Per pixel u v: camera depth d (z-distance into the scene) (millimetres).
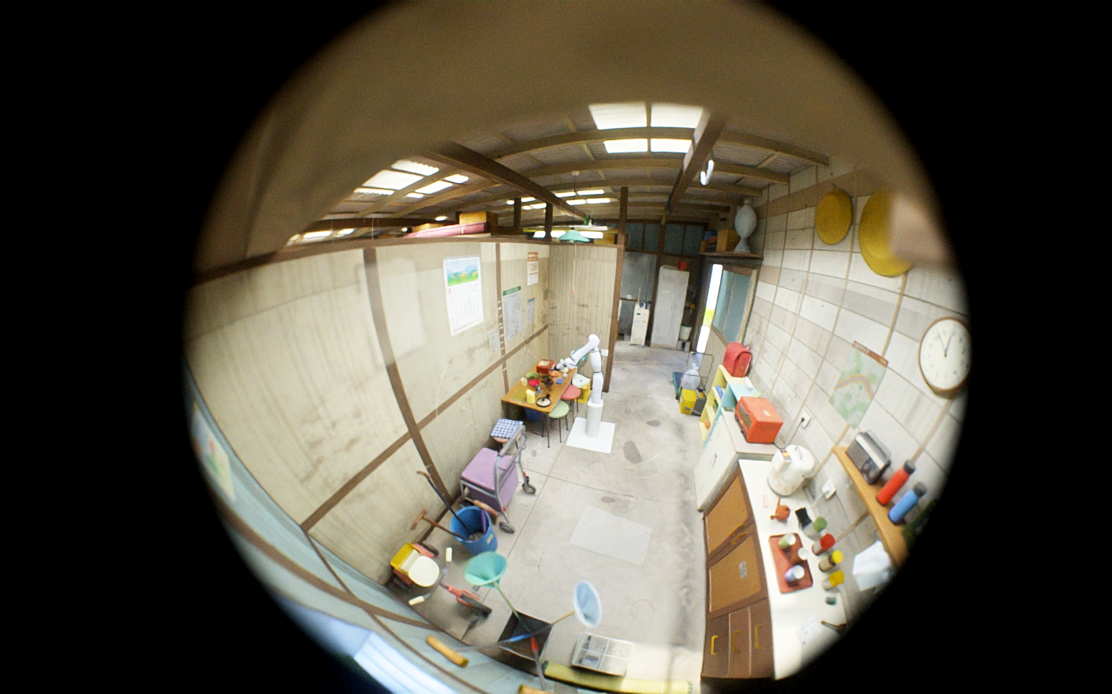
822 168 864
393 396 1094
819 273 1119
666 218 3620
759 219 2028
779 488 941
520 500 1773
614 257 2720
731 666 316
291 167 86
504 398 2282
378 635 215
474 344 1794
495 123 136
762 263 2013
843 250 848
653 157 1715
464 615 814
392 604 567
